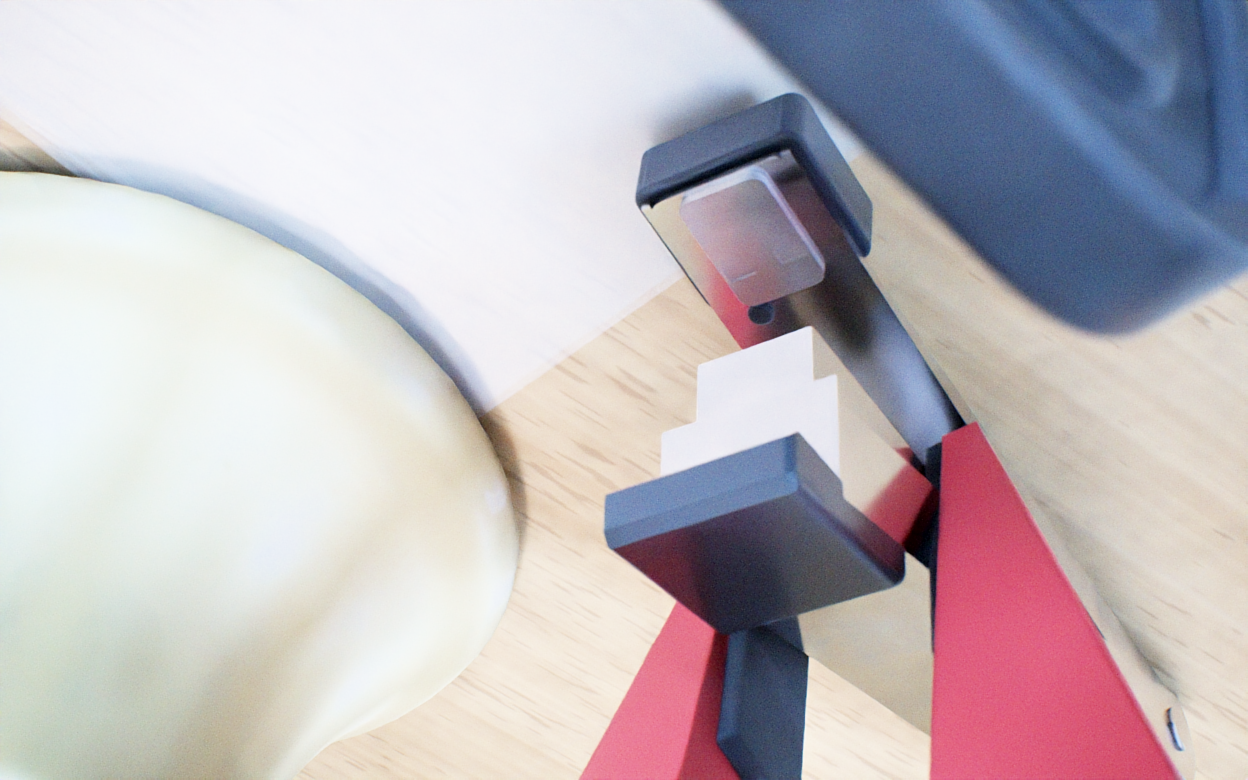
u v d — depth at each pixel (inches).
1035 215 2.25
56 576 7.02
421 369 7.71
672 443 6.42
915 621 6.72
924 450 7.41
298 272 7.48
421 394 7.71
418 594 8.06
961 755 5.10
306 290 7.48
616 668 9.07
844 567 6.01
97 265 7.35
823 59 2.16
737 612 6.23
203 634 7.23
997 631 5.58
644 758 6.08
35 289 7.38
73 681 6.87
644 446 8.13
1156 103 2.44
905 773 9.25
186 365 7.37
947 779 5.04
